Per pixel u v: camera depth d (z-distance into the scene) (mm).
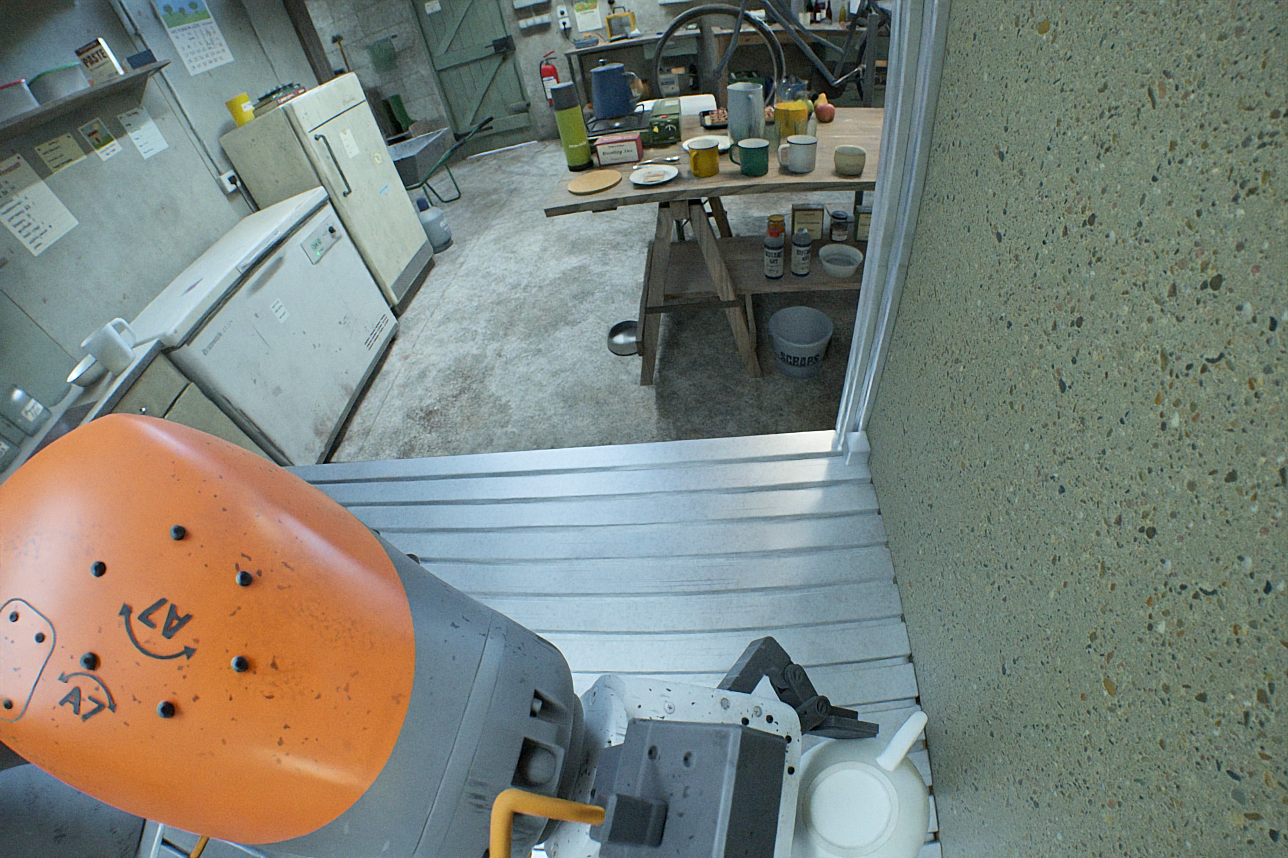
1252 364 91
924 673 370
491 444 1683
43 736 51
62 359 943
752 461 578
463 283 2482
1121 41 110
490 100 3815
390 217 2173
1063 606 191
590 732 167
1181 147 101
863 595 448
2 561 56
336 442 1808
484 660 131
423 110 3799
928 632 366
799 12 3108
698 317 1996
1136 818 119
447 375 1974
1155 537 134
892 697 381
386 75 3472
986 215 238
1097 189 146
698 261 1804
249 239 1351
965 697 290
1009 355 237
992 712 250
